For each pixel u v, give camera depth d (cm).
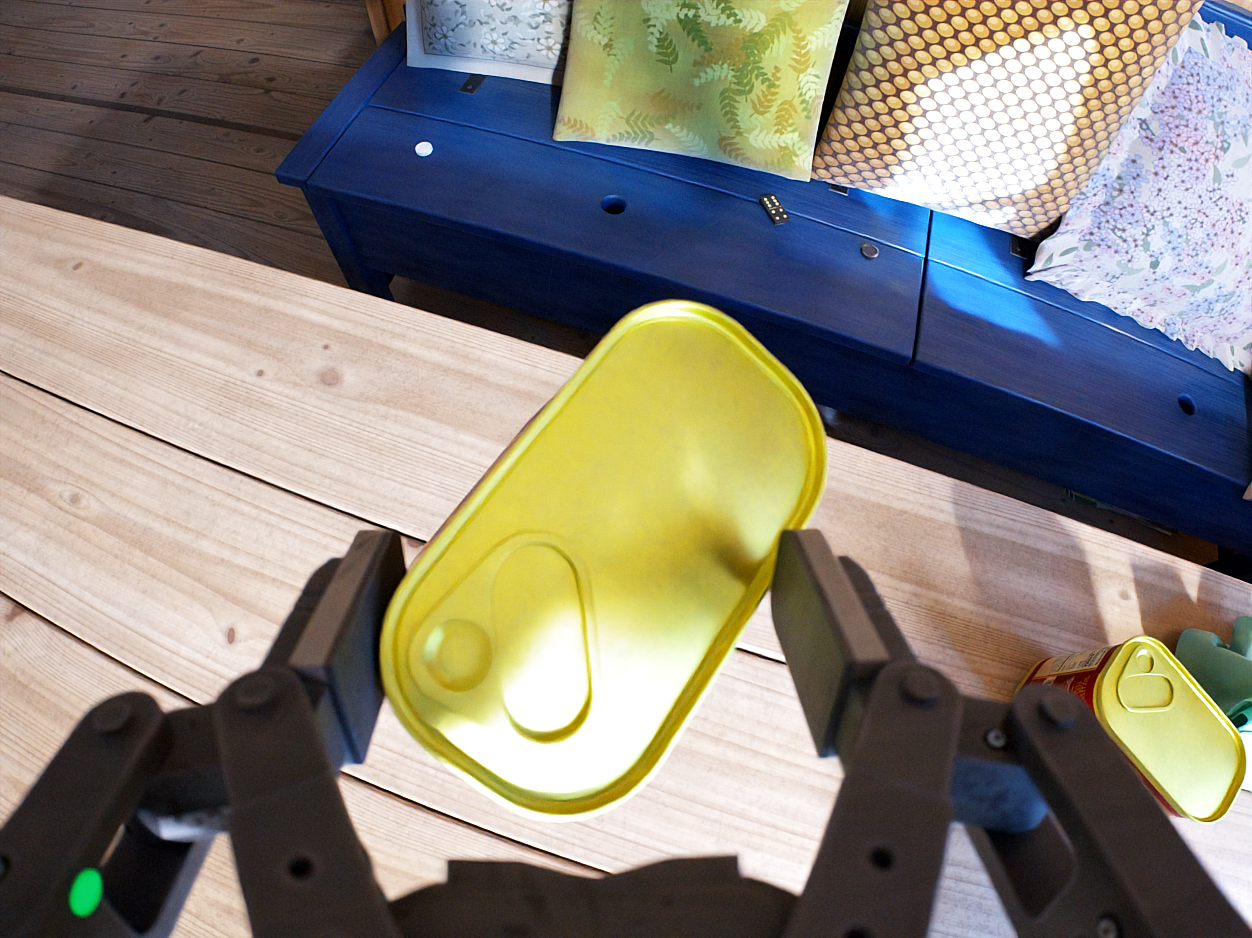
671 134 84.4
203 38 165.3
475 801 32.0
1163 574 38.9
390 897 29.8
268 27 167.3
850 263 85.0
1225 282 73.9
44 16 171.9
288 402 39.9
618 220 85.3
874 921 5.1
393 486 38.3
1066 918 6.4
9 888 5.1
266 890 5.1
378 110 91.7
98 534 35.7
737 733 34.1
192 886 7.4
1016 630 37.0
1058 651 36.6
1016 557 38.8
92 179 142.1
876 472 40.5
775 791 33.0
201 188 141.4
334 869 5.4
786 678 35.3
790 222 87.1
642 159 90.0
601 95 81.5
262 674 8.1
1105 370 81.5
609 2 73.5
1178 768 26.5
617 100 81.4
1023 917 7.2
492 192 86.1
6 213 45.3
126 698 7.5
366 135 89.5
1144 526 121.9
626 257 82.9
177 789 7.2
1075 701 8.0
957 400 91.8
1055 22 60.5
